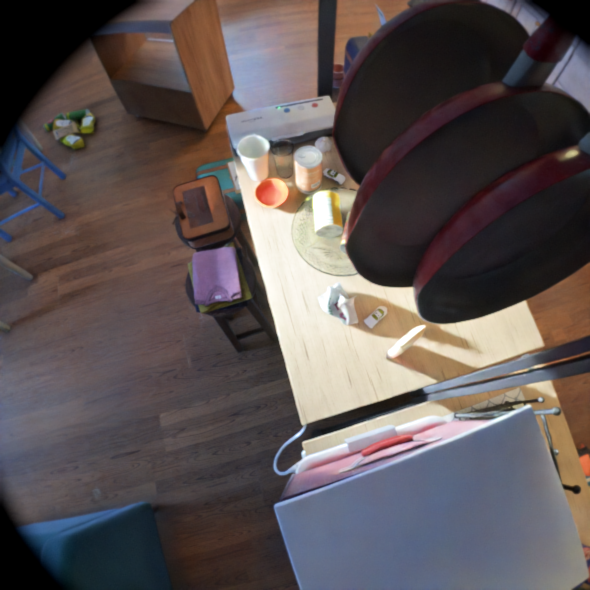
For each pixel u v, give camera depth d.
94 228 1.901
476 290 0.436
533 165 0.222
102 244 1.874
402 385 0.834
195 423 1.631
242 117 0.970
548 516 0.406
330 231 0.894
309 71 2.340
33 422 1.575
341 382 0.829
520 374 0.448
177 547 1.465
